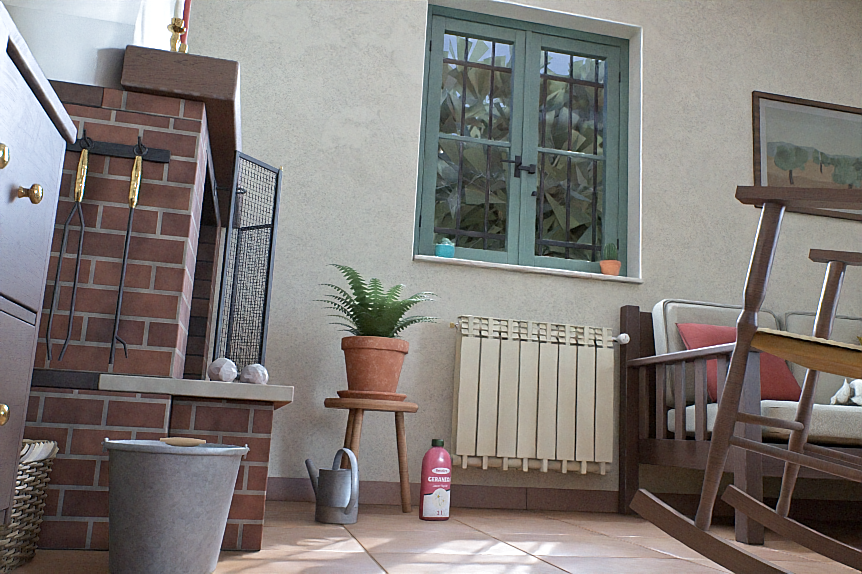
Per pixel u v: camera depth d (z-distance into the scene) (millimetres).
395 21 3239
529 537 2173
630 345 3153
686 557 1951
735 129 3540
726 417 1337
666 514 1376
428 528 2251
